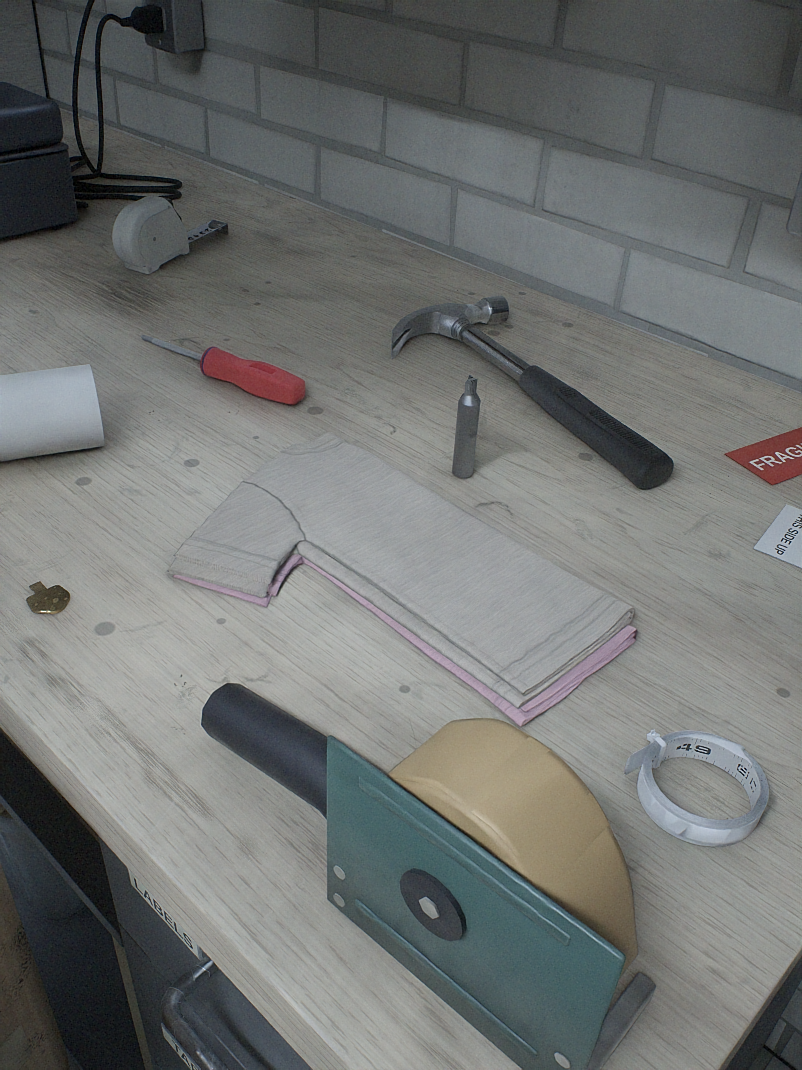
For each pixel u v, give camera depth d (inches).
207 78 50.31
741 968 16.69
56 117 40.96
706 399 33.37
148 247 39.25
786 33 30.07
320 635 22.98
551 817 14.12
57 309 36.81
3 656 21.93
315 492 26.85
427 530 25.66
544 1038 14.27
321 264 41.59
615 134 35.52
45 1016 20.68
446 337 36.35
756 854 18.59
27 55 59.68
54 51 59.34
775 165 31.91
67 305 37.14
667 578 25.32
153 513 26.58
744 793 19.77
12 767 33.08
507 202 40.31
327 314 37.51
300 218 46.14
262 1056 22.54
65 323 35.87
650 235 36.21
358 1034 15.50
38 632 22.61
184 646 22.47
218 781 19.42
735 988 16.40
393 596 23.44
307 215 46.52
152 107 54.55
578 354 35.71
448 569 24.39
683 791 19.74
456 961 15.09
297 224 45.46
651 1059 15.38
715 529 27.19
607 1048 15.03
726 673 22.57
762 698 21.96
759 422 32.25
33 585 23.78
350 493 26.89
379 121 43.29
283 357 34.43
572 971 12.98
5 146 40.04
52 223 43.02
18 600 23.47
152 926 24.64
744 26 30.84
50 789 32.42
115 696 21.12
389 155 43.62
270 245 43.13
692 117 33.21
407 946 15.93
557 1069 14.40
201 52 49.81
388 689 21.67
